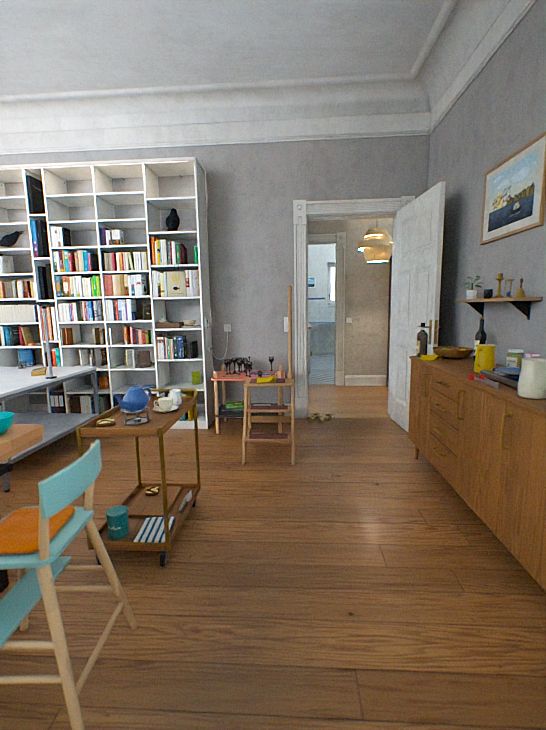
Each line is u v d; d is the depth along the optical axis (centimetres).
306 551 200.5
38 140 413.8
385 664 136.6
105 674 134.8
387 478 283.2
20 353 423.7
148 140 406.9
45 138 413.0
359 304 595.1
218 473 297.3
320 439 369.1
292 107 390.3
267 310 426.7
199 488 250.1
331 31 299.6
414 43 315.1
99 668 137.1
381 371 608.9
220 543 208.7
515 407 165.0
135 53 320.9
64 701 125.8
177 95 382.1
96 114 401.6
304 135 396.7
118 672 135.5
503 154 254.9
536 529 151.5
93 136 409.7
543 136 211.9
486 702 122.9
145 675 134.2
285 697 125.7
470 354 283.6
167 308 433.3
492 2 260.0
